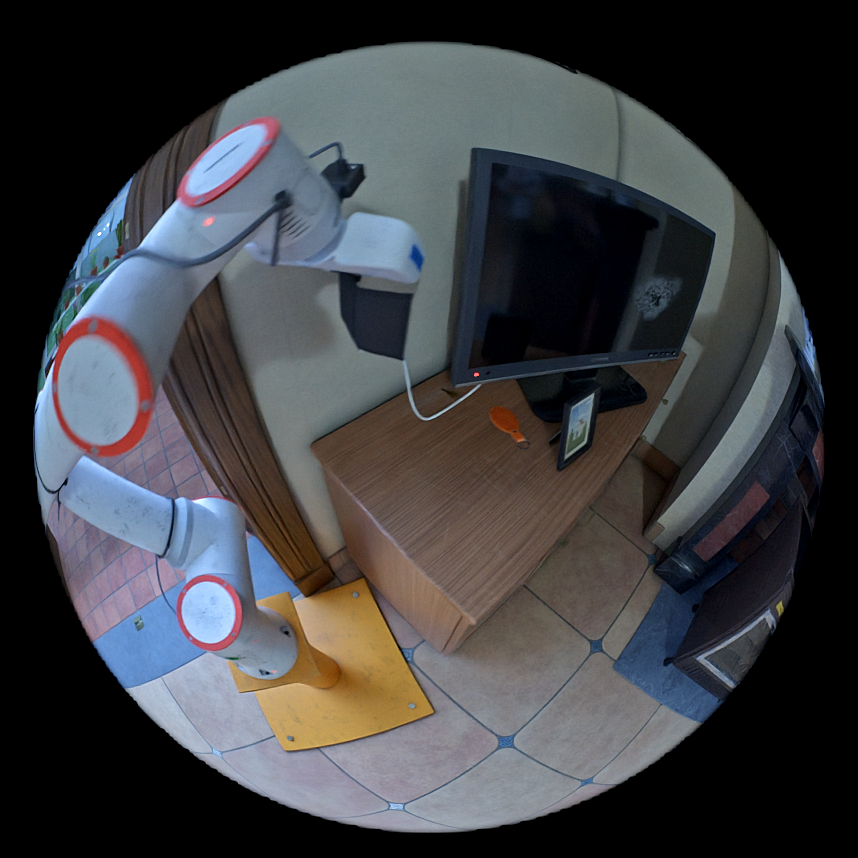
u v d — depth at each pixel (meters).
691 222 0.520
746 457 0.753
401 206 0.526
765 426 0.653
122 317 0.093
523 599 1.089
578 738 0.708
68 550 0.867
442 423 0.753
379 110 0.354
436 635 0.784
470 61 0.307
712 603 0.811
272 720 0.721
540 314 0.634
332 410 0.718
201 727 0.598
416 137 0.435
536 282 0.578
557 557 1.197
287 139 0.139
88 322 0.075
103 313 0.082
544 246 0.526
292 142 0.147
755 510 0.683
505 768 0.657
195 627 0.344
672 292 0.678
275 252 0.212
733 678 0.475
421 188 0.523
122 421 0.115
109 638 0.677
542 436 0.740
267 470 0.650
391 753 0.706
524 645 0.976
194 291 0.192
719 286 0.841
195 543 0.418
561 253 0.543
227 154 0.127
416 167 0.484
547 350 0.709
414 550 0.557
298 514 0.795
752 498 0.688
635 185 0.876
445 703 0.842
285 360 0.566
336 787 0.565
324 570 1.028
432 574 0.530
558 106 0.518
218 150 0.126
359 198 0.464
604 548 1.216
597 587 1.108
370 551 0.803
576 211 0.482
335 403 0.712
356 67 0.241
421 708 0.819
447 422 0.755
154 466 1.359
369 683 0.867
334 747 0.699
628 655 0.905
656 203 0.480
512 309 0.609
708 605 0.834
